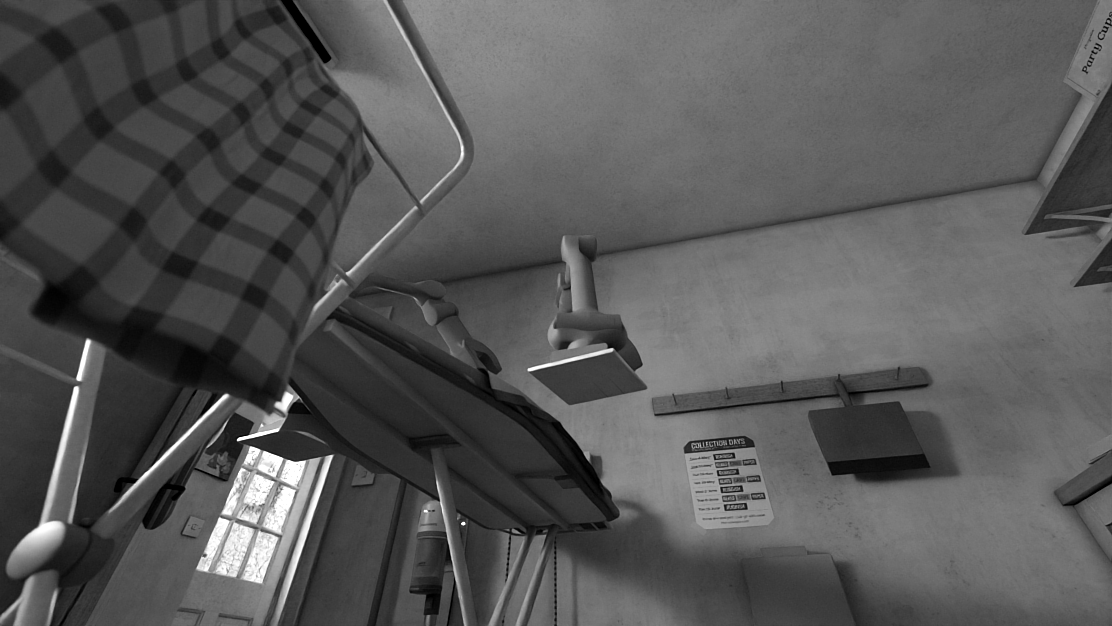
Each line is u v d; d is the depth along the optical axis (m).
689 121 1.838
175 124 0.283
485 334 2.238
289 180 0.346
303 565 1.712
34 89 0.207
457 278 2.525
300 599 1.637
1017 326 1.673
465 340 1.369
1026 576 1.250
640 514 1.571
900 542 1.359
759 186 2.077
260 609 2.915
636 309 2.121
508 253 2.384
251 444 1.021
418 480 1.100
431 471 1.056
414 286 1.421
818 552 1.390
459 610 1.515
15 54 0.202
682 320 2.025
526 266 2.457
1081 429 1.431
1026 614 1.204
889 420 1.506
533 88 1.735
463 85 1.725
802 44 1.622
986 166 2.004
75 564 0.365
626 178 2.040
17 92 0.200
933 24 1.575
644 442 1.724
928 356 1.680
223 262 0.286
